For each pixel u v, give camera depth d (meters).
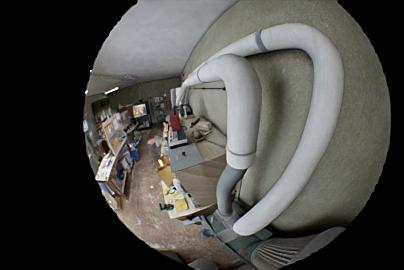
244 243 0.223
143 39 0.318
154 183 1.099
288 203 0.129
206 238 0.413
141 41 0.324
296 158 0.182
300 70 0.210
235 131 0.191
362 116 0.065
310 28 0.075
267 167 0.398
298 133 0.260
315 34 0.075
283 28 0.123
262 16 0.214
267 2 0.146
